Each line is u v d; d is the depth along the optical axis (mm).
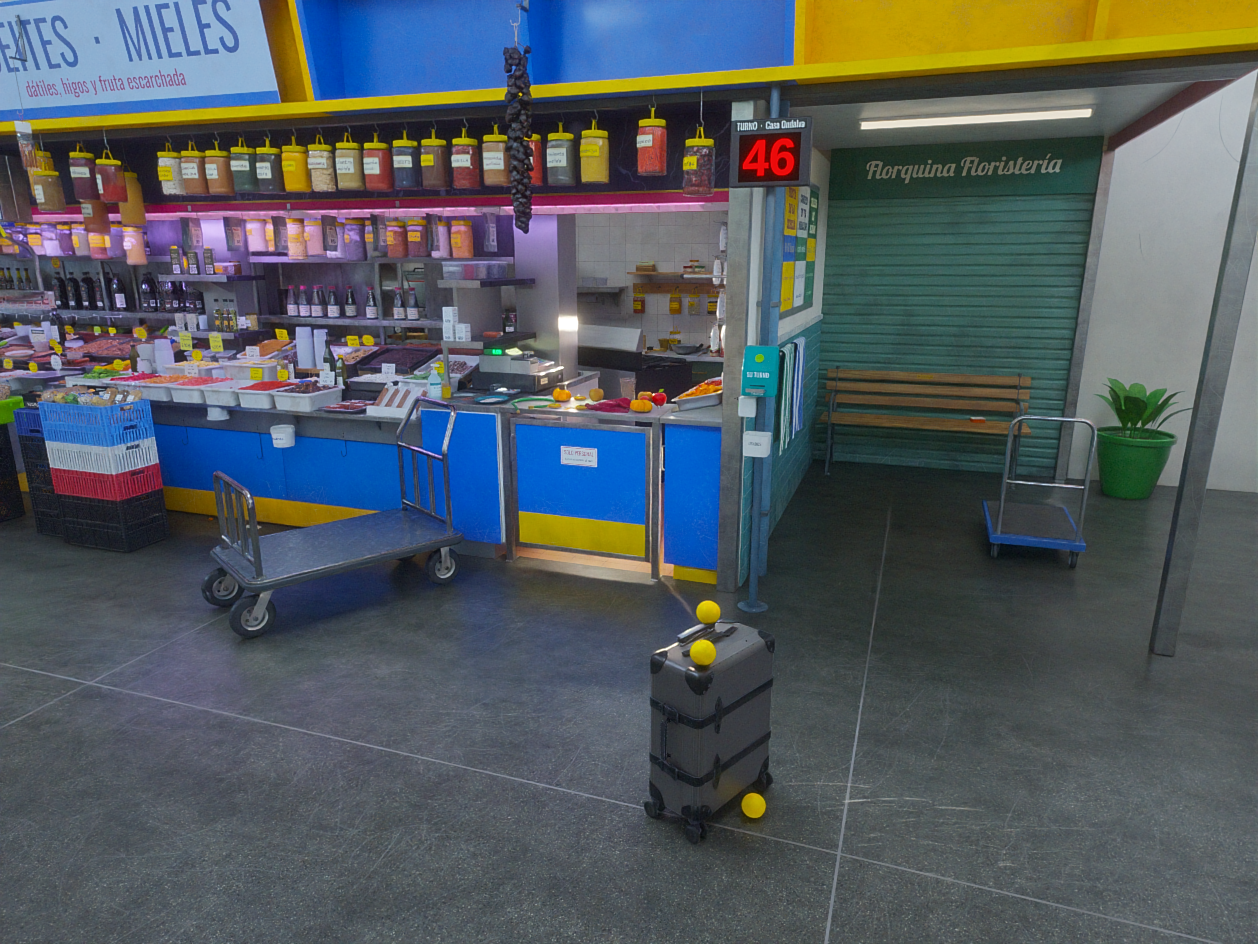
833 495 6035
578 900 2245
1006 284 6282
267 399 4990
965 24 3324
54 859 2411
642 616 4007
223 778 2774
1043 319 6266
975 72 3306
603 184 4468
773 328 4160
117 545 4966
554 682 3387
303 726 3076
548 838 2483
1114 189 5931
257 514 5401
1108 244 6025
